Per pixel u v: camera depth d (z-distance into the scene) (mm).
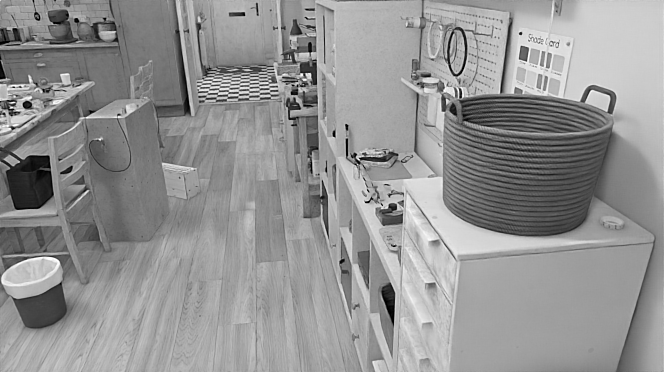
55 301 2396
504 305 947
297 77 4295
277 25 5731
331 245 2656
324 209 3167
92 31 5618
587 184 915
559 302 964
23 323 2427
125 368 2134
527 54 1365
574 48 1164
